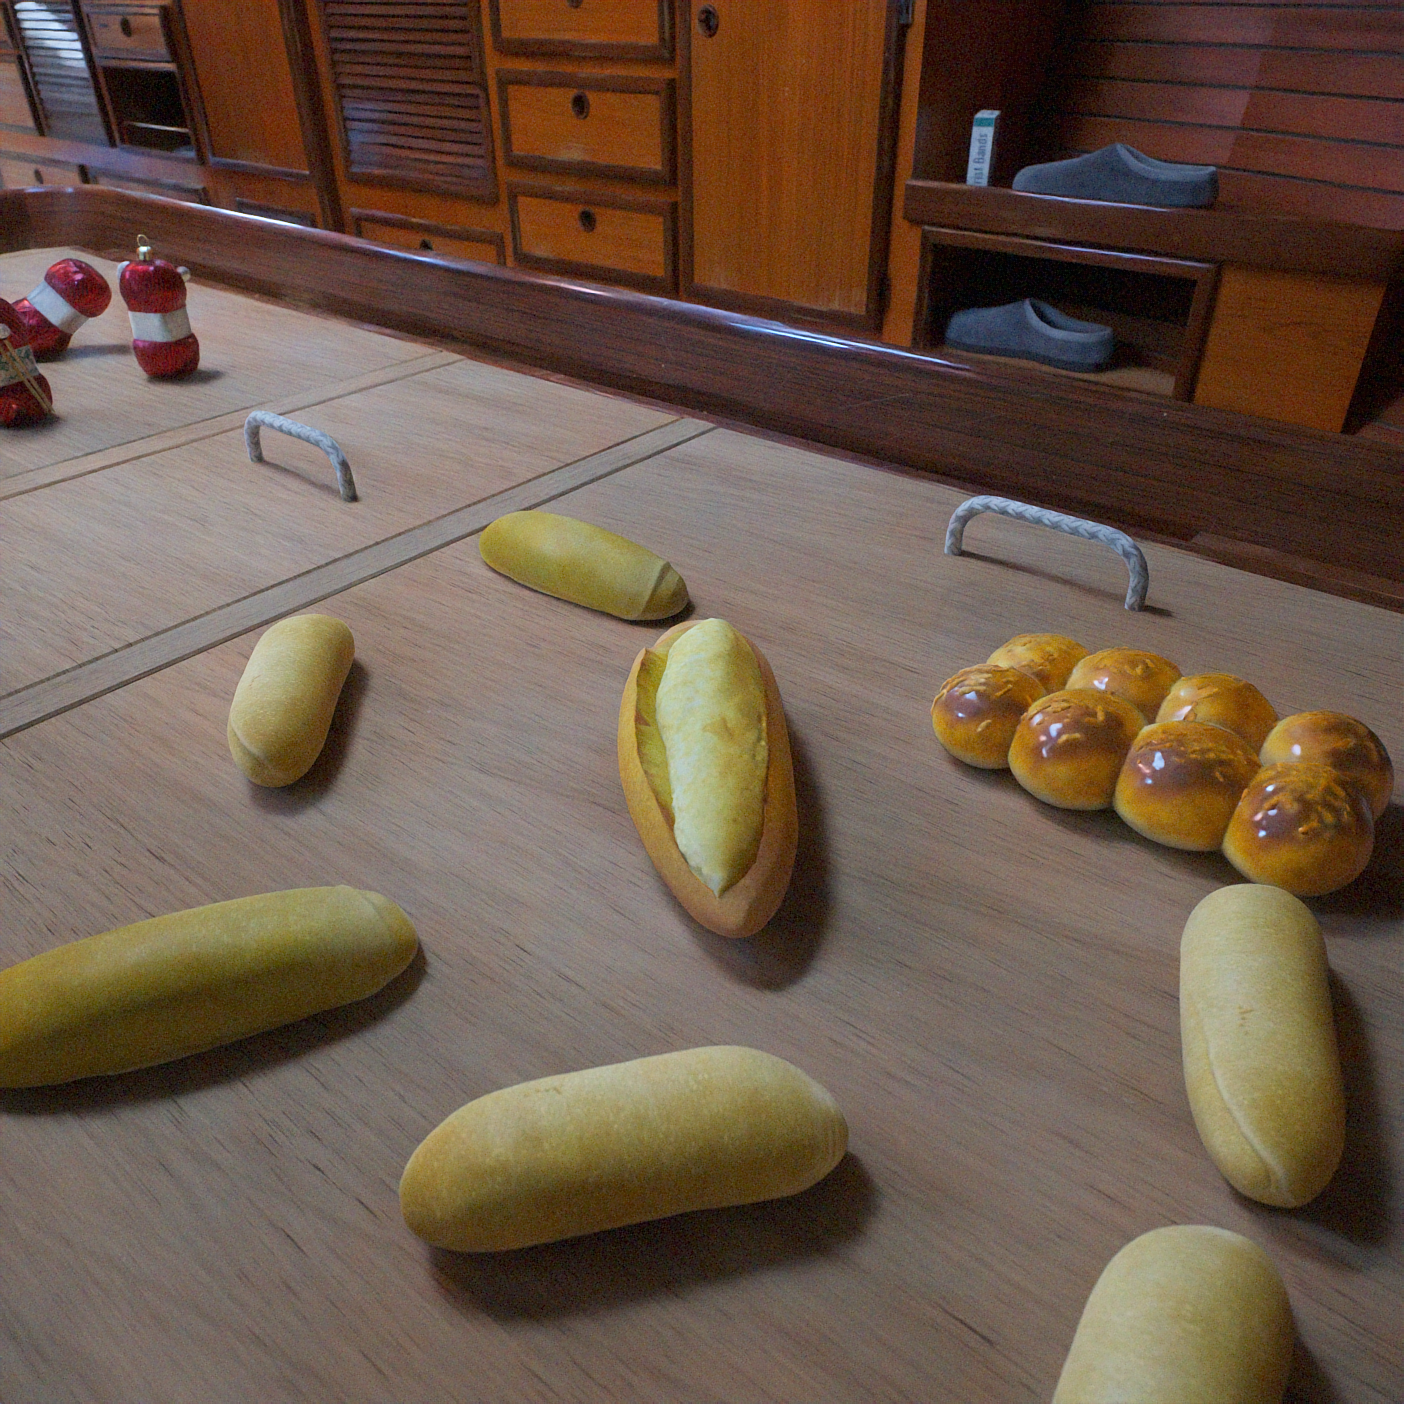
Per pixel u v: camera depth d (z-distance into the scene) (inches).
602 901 16.46
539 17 75.55
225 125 107.92
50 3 118.95
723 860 14.97
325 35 92.12
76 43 118.99
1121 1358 9.71
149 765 19.40
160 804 18.49
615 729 20.17
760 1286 11.64
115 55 114.44
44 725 20.46
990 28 65.19
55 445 32.58
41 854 17.47
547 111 78.62
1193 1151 12.91
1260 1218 12.21
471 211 91.15
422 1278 11.75
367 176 96.39
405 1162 12.90
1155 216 56.27
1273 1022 12.62
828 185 67.21
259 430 30.97
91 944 14.01
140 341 36.73
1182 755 16.74
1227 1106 12.14
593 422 33.82
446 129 88.56
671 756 16.33
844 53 63.06
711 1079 12.08
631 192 77.60
